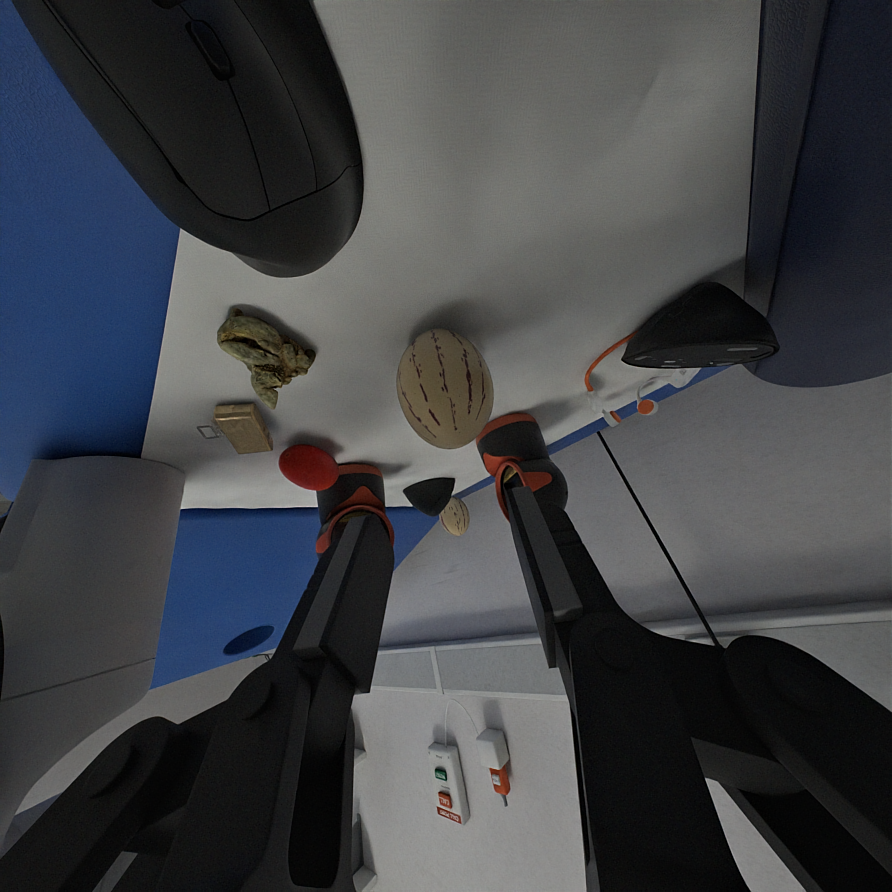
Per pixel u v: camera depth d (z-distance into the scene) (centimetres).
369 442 34.1
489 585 75.9
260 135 7.9
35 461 22.5
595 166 14.6
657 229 18.6
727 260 22.5
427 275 17.5
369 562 7.3
